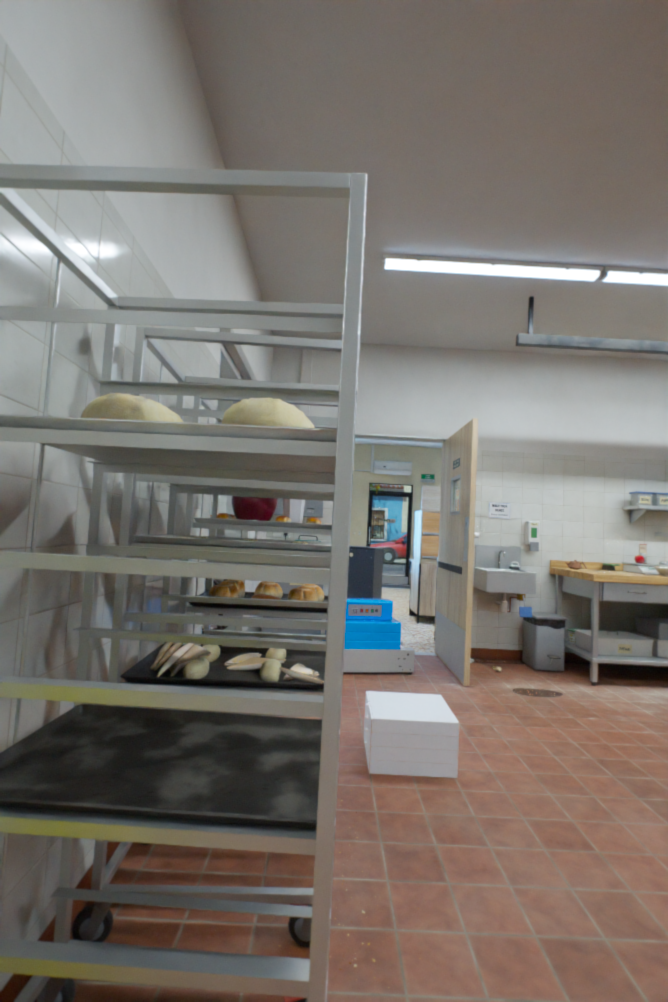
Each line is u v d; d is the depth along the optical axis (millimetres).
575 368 4885
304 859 1686
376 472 11450
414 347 4877
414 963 1297
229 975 709
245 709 734
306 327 770
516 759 2550
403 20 1806
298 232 3120
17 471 1023
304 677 1413
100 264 1325
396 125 2269
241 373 3271
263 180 762
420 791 2178
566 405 4860
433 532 6484
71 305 1194
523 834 1896
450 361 4873
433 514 6499
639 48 1863
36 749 950
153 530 1828
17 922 1106
